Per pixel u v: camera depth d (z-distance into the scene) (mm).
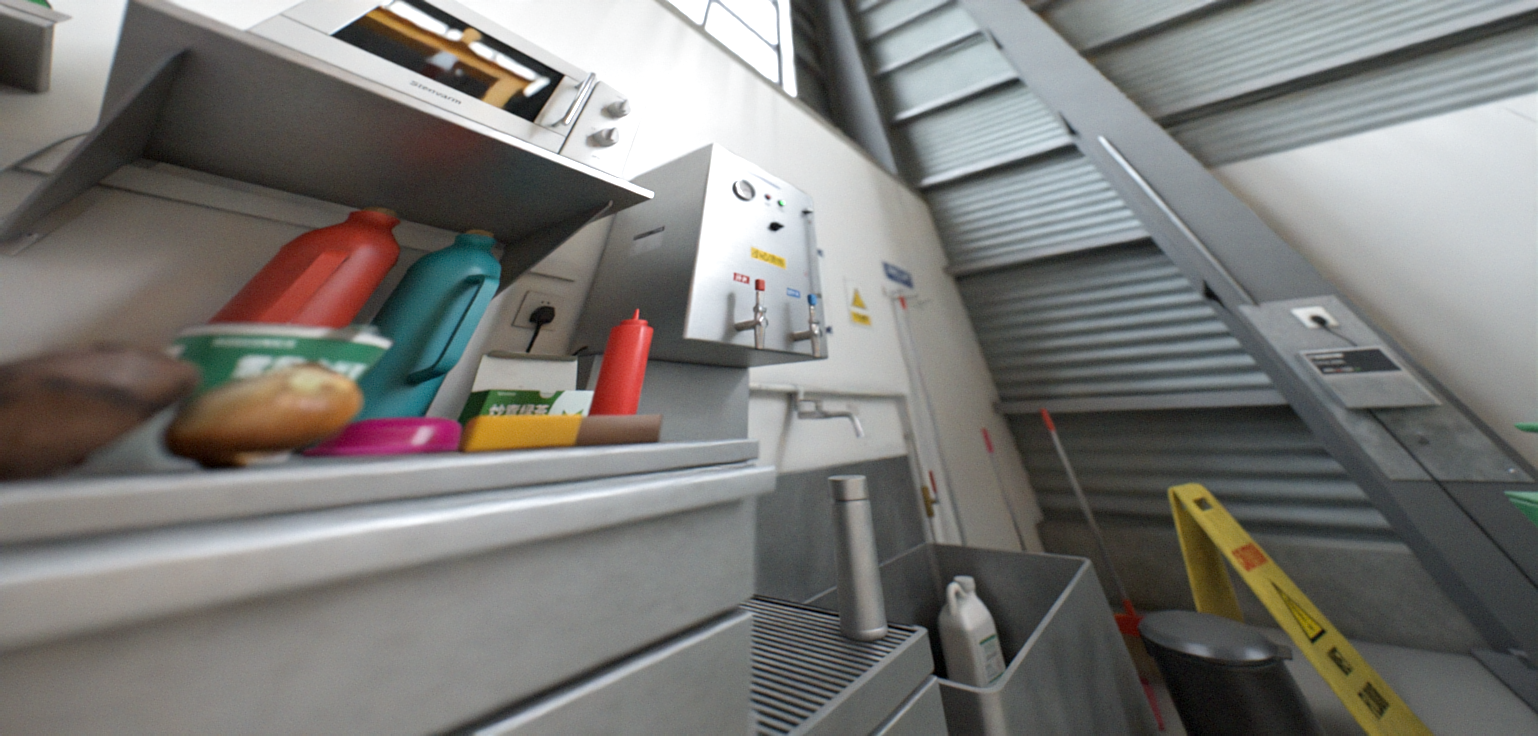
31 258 491
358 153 595
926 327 2412
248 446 236
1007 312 2983
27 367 202
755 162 1895
